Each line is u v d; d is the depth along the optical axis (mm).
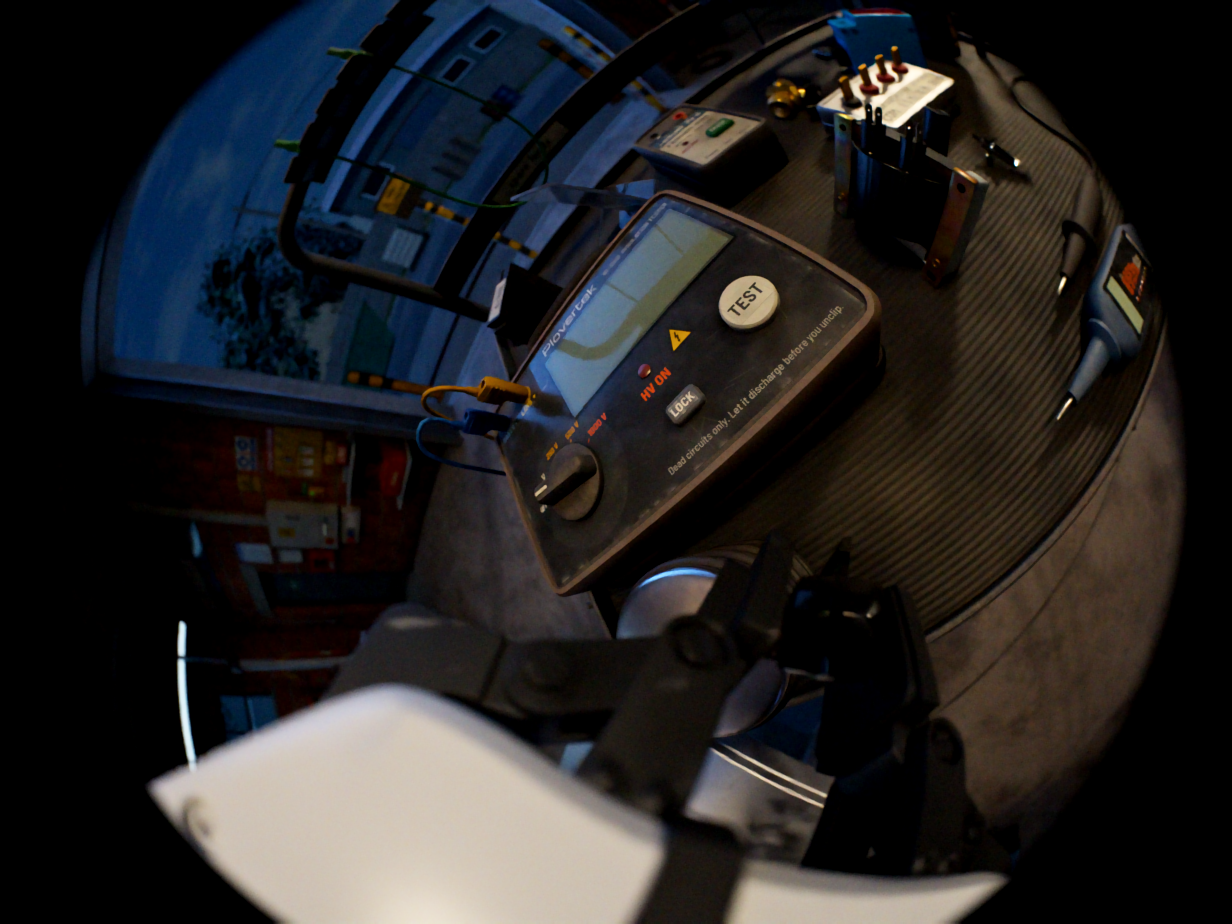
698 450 128
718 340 125
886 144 64
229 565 1645
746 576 67
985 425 89
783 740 770
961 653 466
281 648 2317
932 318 106
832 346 94
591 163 1813
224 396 1078
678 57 1147
